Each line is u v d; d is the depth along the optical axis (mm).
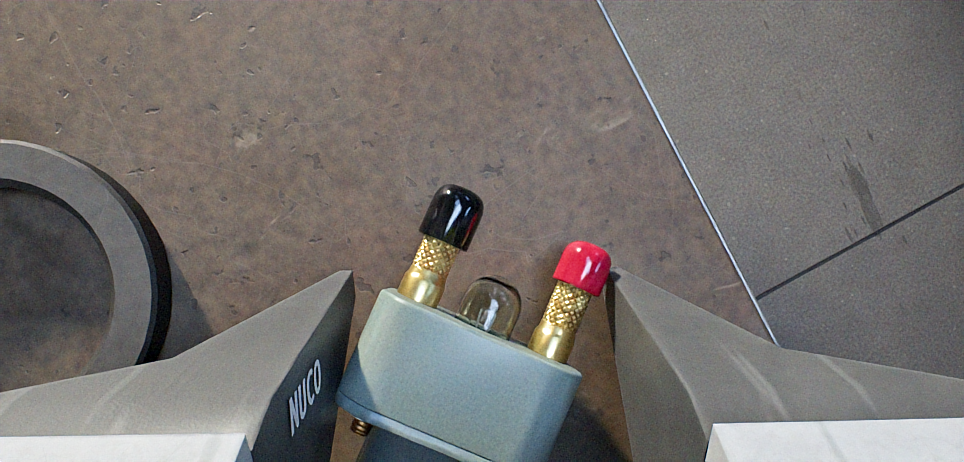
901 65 1076
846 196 1062
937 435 71
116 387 83
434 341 111
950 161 1076
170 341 136
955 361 1064
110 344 127
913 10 1081
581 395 141
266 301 137
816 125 1063
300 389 92
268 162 138
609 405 141
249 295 137
